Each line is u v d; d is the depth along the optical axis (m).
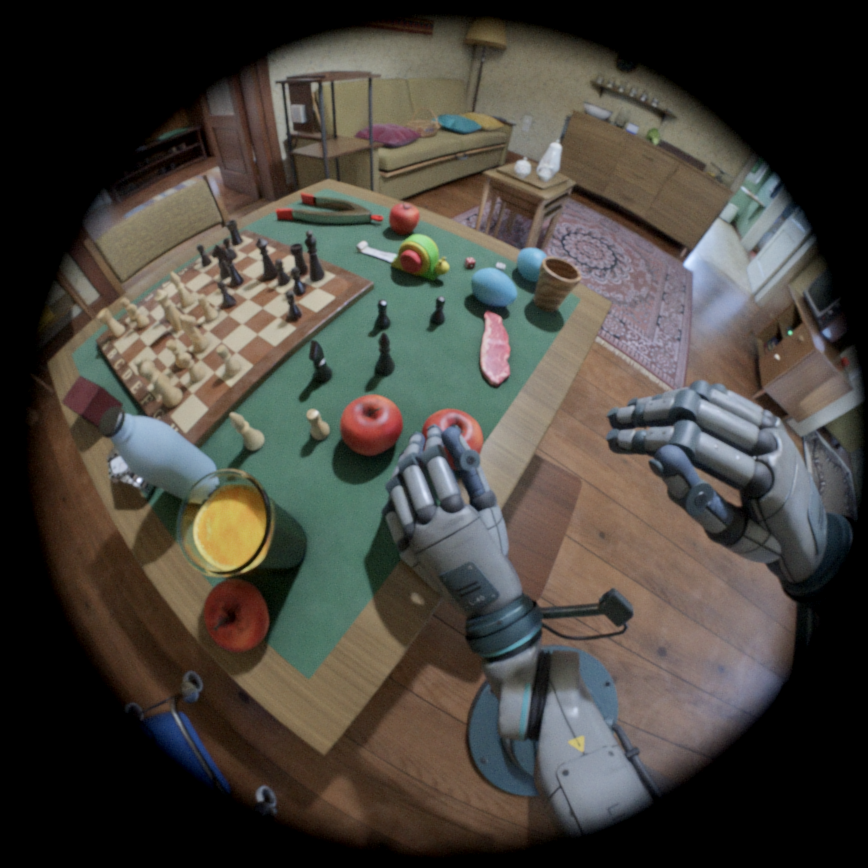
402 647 0.270
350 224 0.578
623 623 0.195
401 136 1.581
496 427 0.394
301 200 0.624
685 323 1.878
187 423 0.327
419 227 0.595
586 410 1.368
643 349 1.635
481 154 2.328
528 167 1.327
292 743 0.670
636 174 2.141
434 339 0.447
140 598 0.771
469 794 0.654
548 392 0.431
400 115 1.821
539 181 1.404
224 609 0.217
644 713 0.802
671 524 1.163
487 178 1.394
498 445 0.383
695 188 1.920
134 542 0.265
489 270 0.452
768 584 1.066
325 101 1.370
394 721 0.754
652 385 1.517
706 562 1.097
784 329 1.544
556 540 0.633
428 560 0.226
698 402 0.134
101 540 0.818
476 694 0.813
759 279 2.517
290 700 0.229
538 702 0.176
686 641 0.935
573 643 0.920
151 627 0.738
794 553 0.104
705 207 1.982
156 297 0.331
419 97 1.837
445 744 0.734
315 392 0.384
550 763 0.132
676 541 1.129
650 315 1.822
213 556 0.190
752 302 2.473
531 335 0.478
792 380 1.347
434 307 0.479
